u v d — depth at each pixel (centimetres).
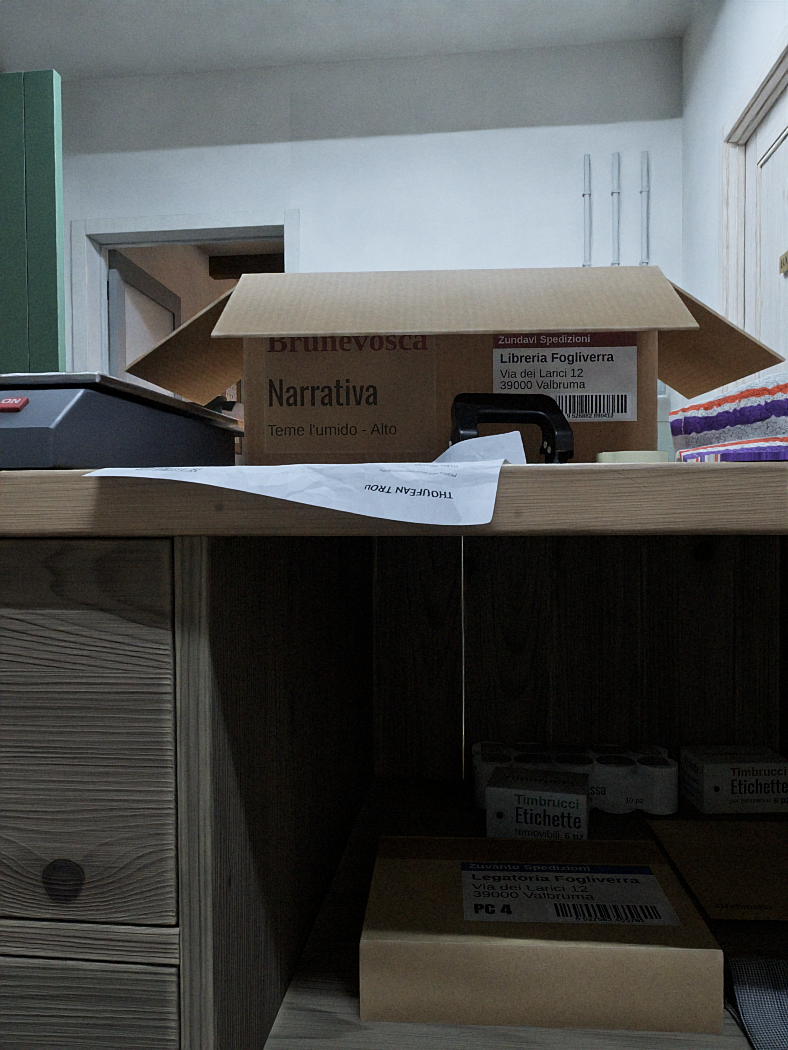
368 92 359.1
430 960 57.9
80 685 46.2
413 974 58.0
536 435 74.3
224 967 47.6
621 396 73.8
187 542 45.1
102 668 46.0
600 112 347.8
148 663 45.7
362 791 100.9
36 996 47.1
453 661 109.7
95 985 46.6
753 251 270.7
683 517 39.6
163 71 367.3
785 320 245.6
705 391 93.8
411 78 356.7
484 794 98.8
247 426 75.5
